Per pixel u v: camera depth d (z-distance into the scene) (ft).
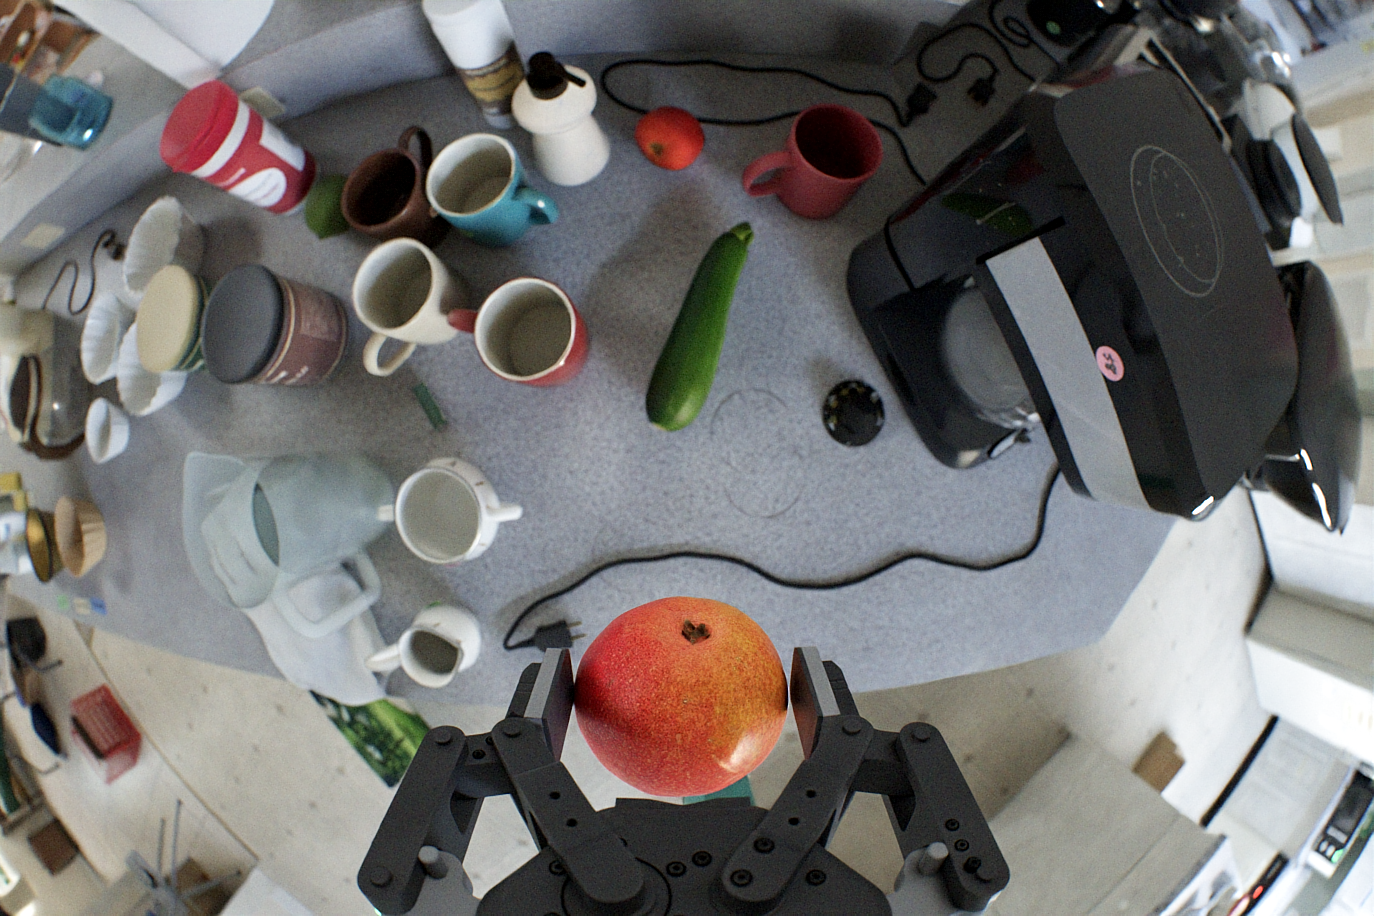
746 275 1.652
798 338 1.671
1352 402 0.688
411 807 0.331
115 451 1.517
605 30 1.438
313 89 1.396
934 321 1.533
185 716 4.723
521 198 1.332
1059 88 0.582
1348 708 2.566
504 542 1.686
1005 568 1.751
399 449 1.654
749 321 1.663
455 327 1.442
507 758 0.398
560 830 0.315
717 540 1.707
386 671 1.598
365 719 4.039
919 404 1.555
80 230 1.480
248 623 1.676
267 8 0.970
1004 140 0.673
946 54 1.605
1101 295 0.650
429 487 1.606
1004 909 3.693
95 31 3.543
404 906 0.254
